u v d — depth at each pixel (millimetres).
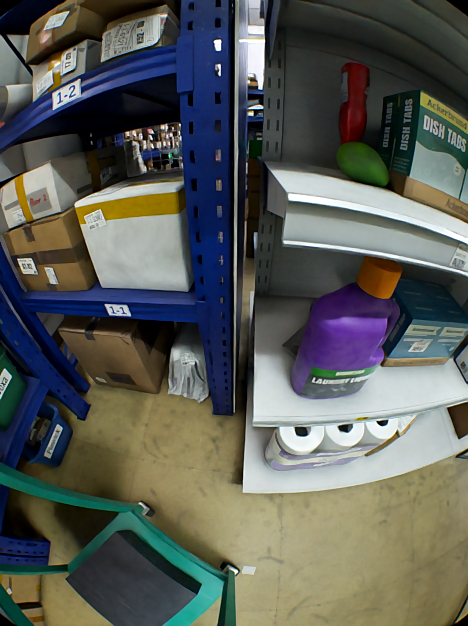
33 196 375
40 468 627
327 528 548
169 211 417
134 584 234
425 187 210
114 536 331
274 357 492
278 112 337
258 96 1921
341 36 171
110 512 572
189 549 506
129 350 775
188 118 262
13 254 480
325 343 305
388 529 480
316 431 443
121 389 1011
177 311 545
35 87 162
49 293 573
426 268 541
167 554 370
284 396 420
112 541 319
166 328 1088
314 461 508
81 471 676
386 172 224
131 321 780
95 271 589
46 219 418
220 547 520
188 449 816
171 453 798
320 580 379
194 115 259
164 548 384
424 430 643
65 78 175
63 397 738
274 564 460
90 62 174
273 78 284
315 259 577
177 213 421
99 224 442
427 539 368
